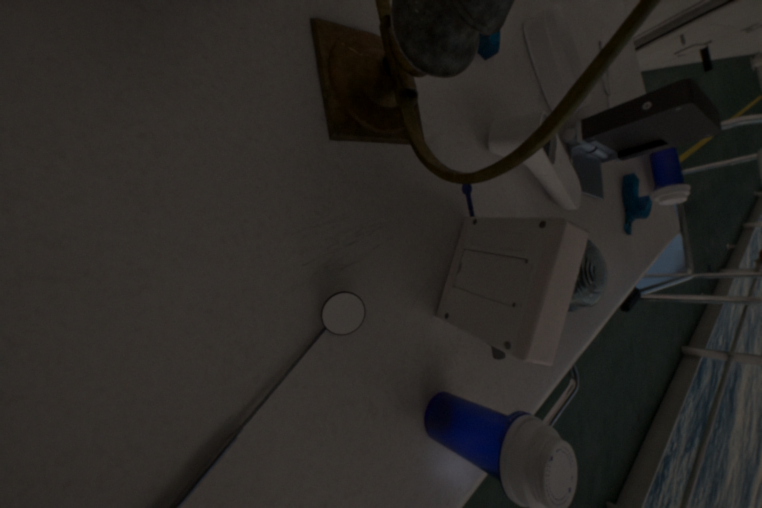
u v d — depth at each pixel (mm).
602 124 339
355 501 190
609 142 378
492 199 292
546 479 154
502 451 167
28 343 125
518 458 161
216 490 153
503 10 144
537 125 259
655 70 2587
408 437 215
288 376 177
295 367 179
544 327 168
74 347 131
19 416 122
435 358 236
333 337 193
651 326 2007
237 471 158
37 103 133
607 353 1655
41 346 127
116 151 145
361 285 208
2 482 117
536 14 374
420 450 220
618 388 1678
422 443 221
